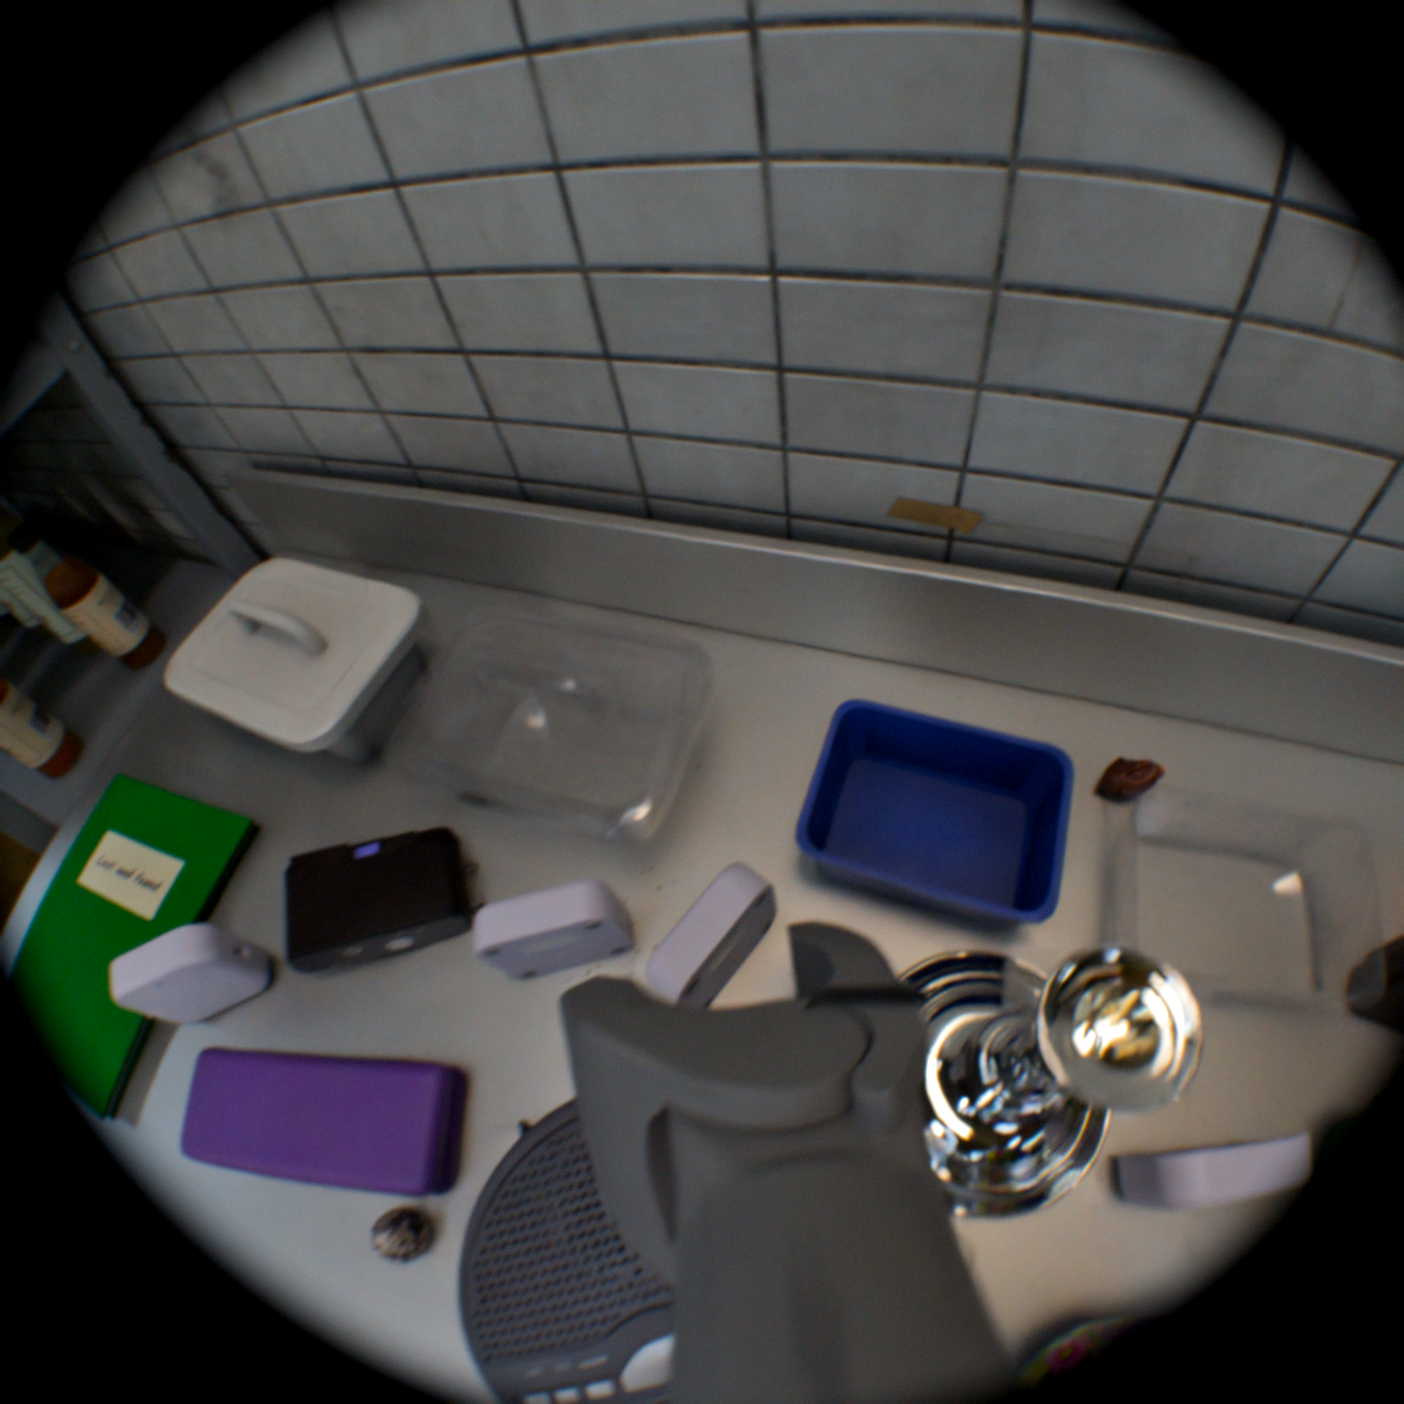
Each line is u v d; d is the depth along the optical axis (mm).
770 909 345
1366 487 281
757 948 363
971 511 378
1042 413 317
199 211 361
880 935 359
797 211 278
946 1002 316
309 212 346
